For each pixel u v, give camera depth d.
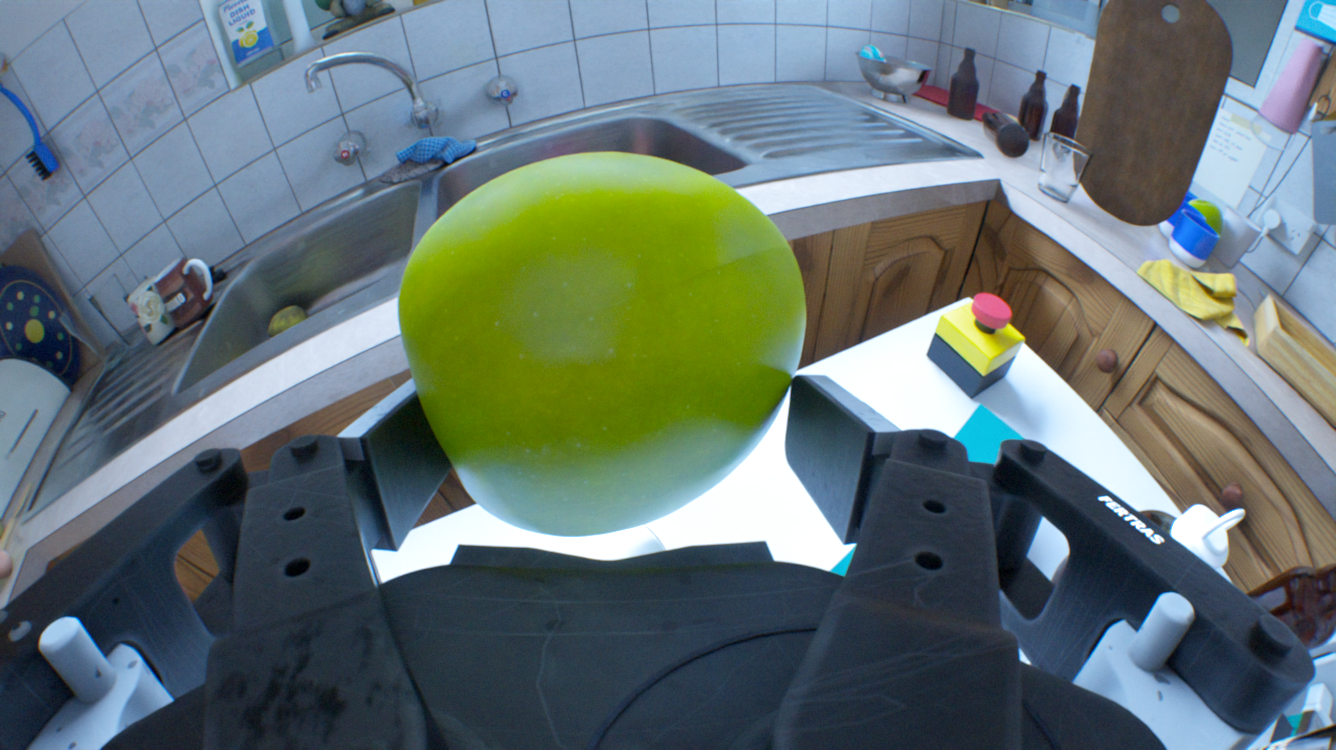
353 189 0.698
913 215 0.552
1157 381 0.411
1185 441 0.373
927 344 0.437
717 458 0.091
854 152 0.574
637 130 0.778
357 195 0.665
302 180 0.630
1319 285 0.282
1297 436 0.200
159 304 0.435
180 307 0.440
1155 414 0.424
